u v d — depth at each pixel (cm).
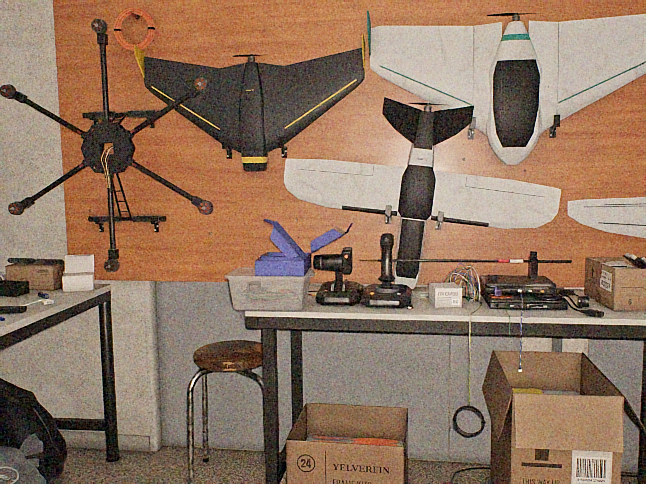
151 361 268.0
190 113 243.1
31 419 237.9
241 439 272.1
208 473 252.1
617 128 225.5
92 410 274.6
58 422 264.9
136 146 253.6
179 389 273.8
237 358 231.2
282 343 264.3
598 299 211.2
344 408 244.8
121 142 237.5
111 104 253.2
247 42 242.0
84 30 251.3
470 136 232.6
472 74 224.2
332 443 210.7
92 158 240.0
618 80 217.9
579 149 228.3
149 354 267.5
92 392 273.6
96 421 263.1
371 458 209.0
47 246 268.9
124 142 237.3
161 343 272.6
